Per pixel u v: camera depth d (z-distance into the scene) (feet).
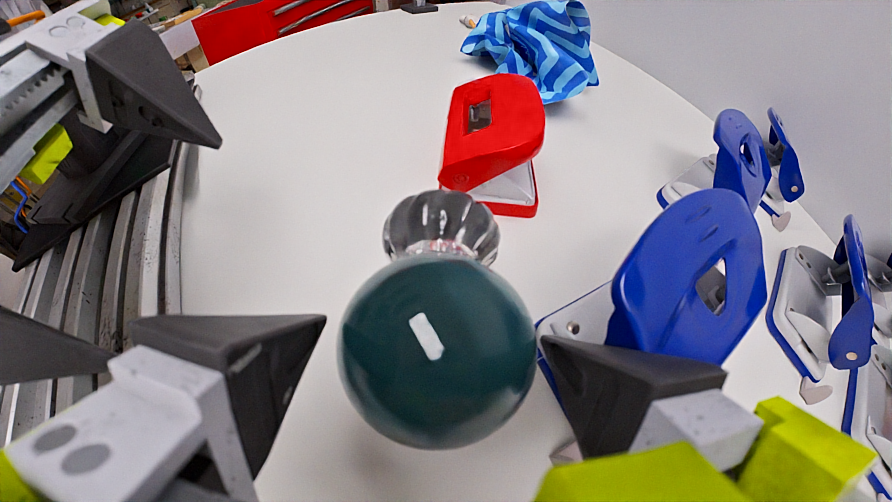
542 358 0.453
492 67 1.061
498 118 0.534
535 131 0.494
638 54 1.233
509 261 0.579
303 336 0.256
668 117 0.981
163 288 0.456
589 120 0.881
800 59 0.555
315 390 0.436
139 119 0.220
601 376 0.205
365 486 0.359
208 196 0.663
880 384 0.313
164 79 0.213
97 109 0.194
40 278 0.353
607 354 0.224
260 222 0.616
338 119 0.832
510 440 0.405
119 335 0.332
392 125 0.810
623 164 0.766
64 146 0.192
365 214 0.631
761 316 0.506
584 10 0.770
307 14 2.584
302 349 0.254
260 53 1.263
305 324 0.256
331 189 0.670
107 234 0.481
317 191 0.667
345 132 0.793
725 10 0.712
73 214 0.403
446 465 0.384
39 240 0.391
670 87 1.175
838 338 0.320
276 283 0.537
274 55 1.215
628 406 0.165
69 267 0.378
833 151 0.577
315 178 0.691
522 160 0.508
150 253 0.435
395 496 0.354
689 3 0.830
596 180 0.718
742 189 0.456
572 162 0.750
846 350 0.305
